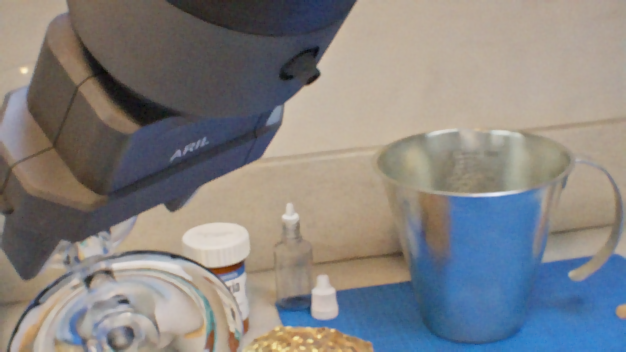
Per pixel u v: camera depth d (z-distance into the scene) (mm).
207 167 427
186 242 865
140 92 351
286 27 327
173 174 411
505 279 825
